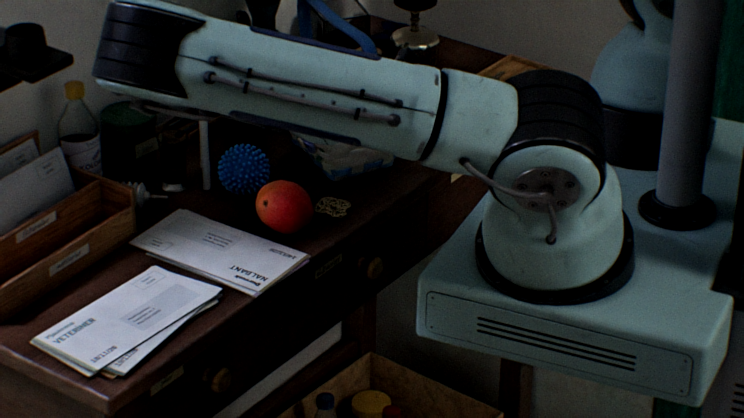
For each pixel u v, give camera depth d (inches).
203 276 91.50
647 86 82.70
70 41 97.62
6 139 95.77
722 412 77.04
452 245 77.03
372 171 100.80
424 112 67.75
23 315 88.19
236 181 97.28
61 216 92.50
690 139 76.82
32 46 90.68
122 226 93.58
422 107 67.74
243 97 67.85
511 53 115.33
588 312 72.61
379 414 125.44
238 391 93.80
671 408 119.77
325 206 97.45
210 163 101.95
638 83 82.81
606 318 72.25
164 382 87.52
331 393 121.59
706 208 79.50
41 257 92.10
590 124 68.94
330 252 94.47
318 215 97.03
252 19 107.62
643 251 76.78
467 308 74.44
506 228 71.77
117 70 67.32
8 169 93.79
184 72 67.48
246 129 102.53
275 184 94.27
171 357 85.38
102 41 68.21
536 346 73.86
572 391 124.57
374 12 120.73
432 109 67.79
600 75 84.31
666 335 71.25
